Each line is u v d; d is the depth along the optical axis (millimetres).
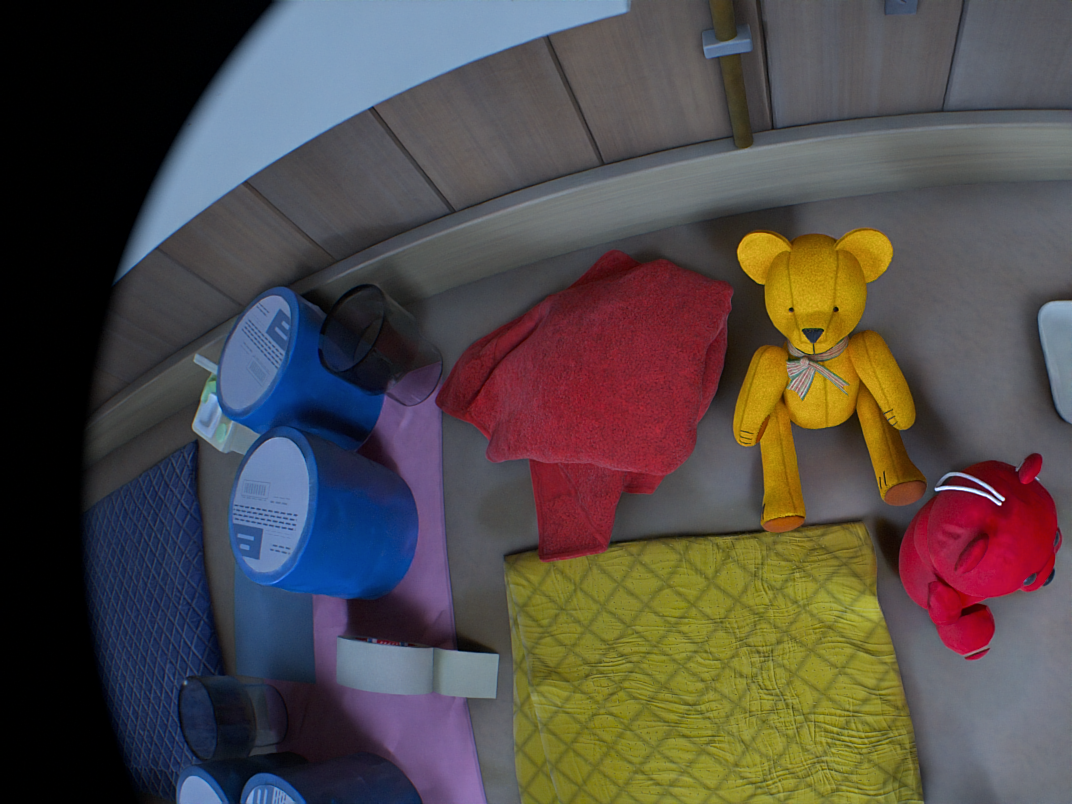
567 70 368
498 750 484
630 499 521
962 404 536
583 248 560
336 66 111
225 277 408
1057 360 540
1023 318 551
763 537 510
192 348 457
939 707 495
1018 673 499
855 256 416
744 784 474
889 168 535
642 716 482
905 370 541
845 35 393
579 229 530
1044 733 491
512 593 492
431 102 348
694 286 501
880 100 471
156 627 478
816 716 485
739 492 523
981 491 369
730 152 480
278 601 499
